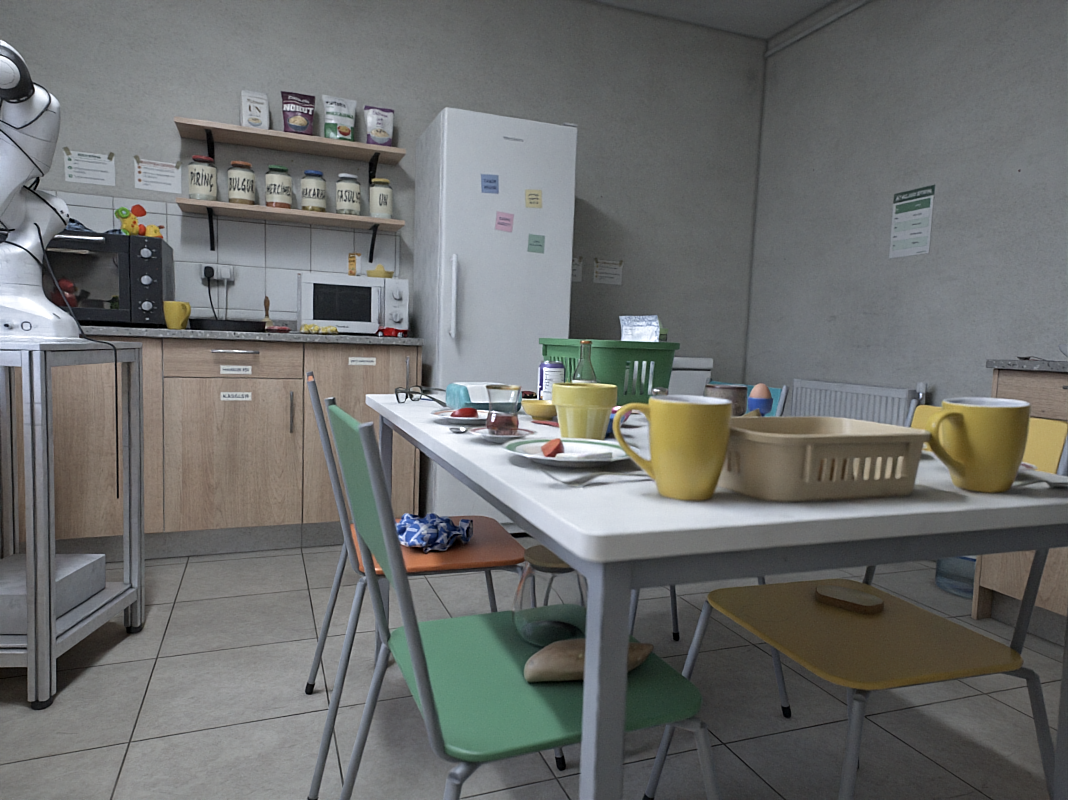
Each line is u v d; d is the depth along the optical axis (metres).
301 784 1.438
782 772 1.537
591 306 3.912
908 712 1.816
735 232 4.205
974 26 2.978
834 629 1.183
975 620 2.458
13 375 2.055
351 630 1.374
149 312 2.733
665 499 0.754
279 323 3.318
